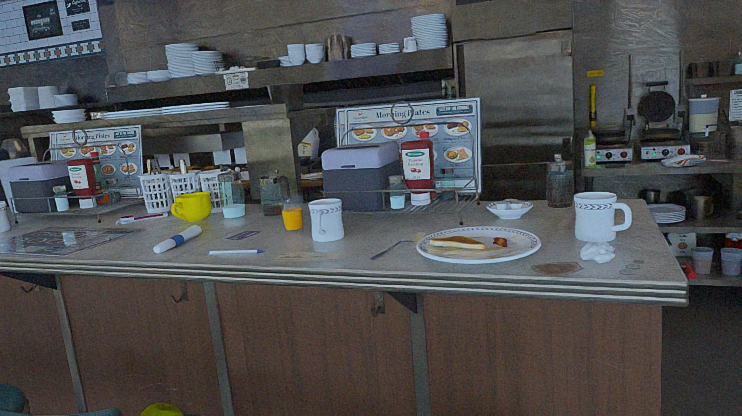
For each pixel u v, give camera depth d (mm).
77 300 1776
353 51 3710
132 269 1295
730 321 3070
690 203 3473
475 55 3320
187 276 1239
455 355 1334
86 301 1762
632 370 1190
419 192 1463
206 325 1601
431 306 1329
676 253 3611
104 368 1800
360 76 3705
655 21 3615
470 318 1299
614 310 1176
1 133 6059
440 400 1376
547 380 1264
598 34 3750
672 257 992
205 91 4175
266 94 4294
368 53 3688
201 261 1242
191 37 4401
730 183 3067
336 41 3759
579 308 1202
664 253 1018
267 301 1503
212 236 1479
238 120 1904
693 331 2990
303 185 3841
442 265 1062
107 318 1744
